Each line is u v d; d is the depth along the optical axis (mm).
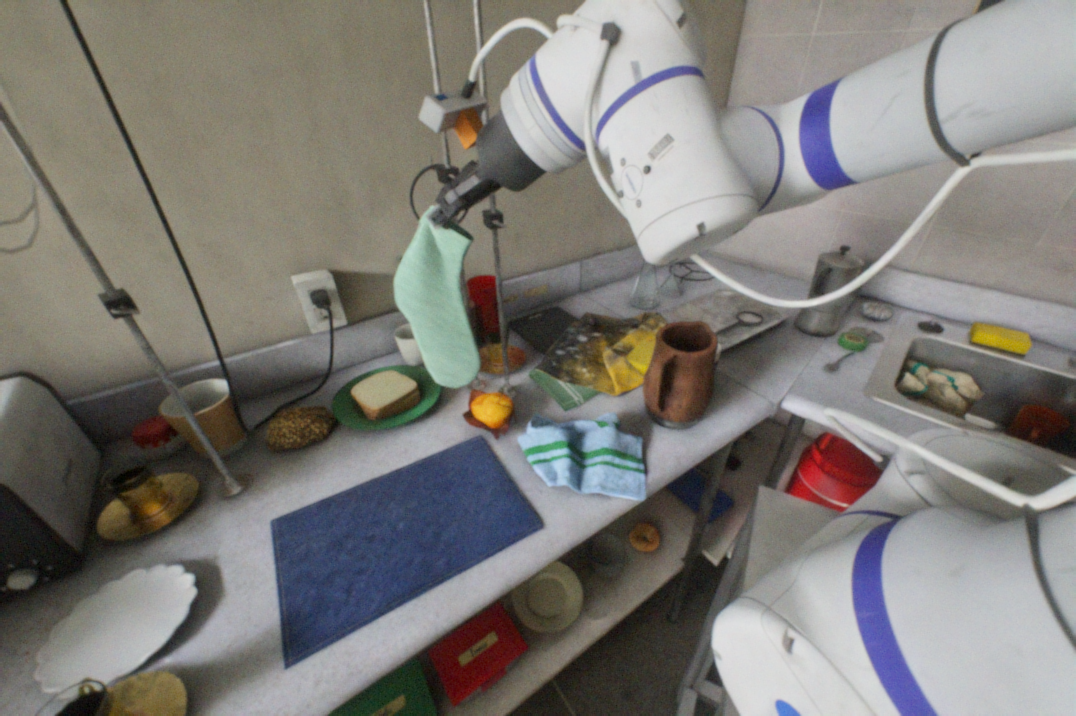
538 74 382
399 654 521
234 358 854
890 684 250
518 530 646
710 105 341
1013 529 236
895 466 431
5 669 500
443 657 956
